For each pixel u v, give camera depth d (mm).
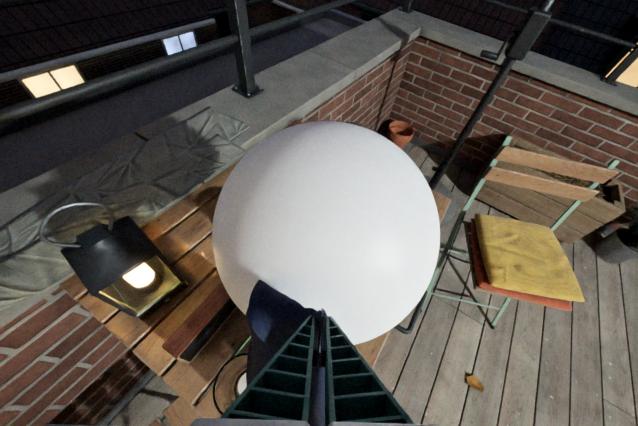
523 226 1039
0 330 484
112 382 841
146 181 629
